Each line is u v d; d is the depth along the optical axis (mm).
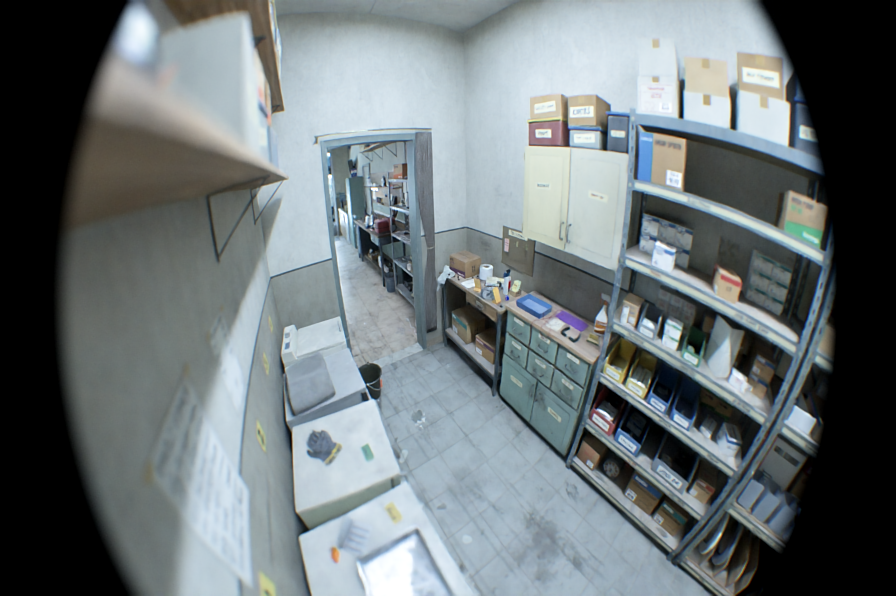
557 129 1547
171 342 373
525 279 2544
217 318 702
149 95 56
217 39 219
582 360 1605
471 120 2711
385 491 1077
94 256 133
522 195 2344
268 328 1623
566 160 1554
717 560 626
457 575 697
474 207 3029
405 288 4660
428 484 1863
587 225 1531
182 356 417
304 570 762
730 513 596
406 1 1730
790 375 375
